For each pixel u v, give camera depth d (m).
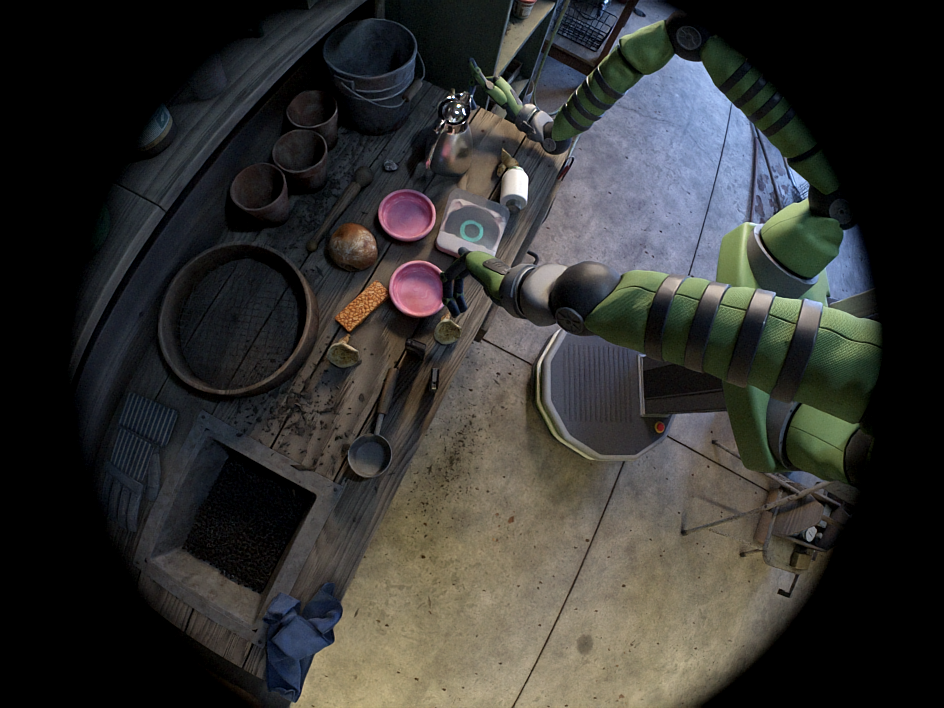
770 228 0.631
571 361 1.429
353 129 0.803
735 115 2.225
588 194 1.882
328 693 1.308
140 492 0.592
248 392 0.631
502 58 0.882
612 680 1.488
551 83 1.986
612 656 1.508
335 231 0.755
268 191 0.718
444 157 0.761
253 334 0.696
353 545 0.662
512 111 0.787
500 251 0.806
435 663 1.398
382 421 0.707
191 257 0.664
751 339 0.241
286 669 0.584
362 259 0.711
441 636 1.422
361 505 0.676
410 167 0.807
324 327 0.719
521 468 1.591
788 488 1.239
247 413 0.670
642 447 1.416
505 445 1.597
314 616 0.615
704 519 1.685
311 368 0.703
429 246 0.783
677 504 1.675
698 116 2.145
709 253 1.950
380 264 0.759
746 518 1.723
